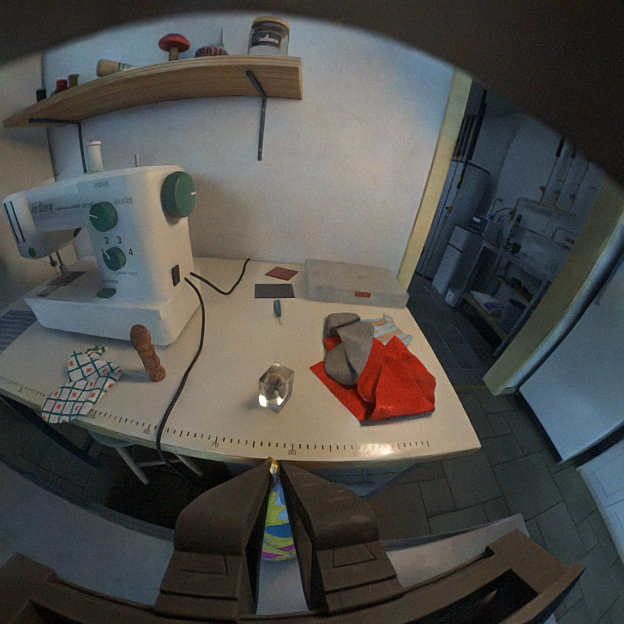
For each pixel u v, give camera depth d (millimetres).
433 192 566
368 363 368
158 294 307
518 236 1841
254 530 72
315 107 440
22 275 398
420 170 539
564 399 893
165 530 491
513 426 1124
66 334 322
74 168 440
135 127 414
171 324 338
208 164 518
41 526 120
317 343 422
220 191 571
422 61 341
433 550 196
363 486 300
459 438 286
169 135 450
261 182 564
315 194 592
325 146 507
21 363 239
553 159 1242
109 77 208
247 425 273
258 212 620
